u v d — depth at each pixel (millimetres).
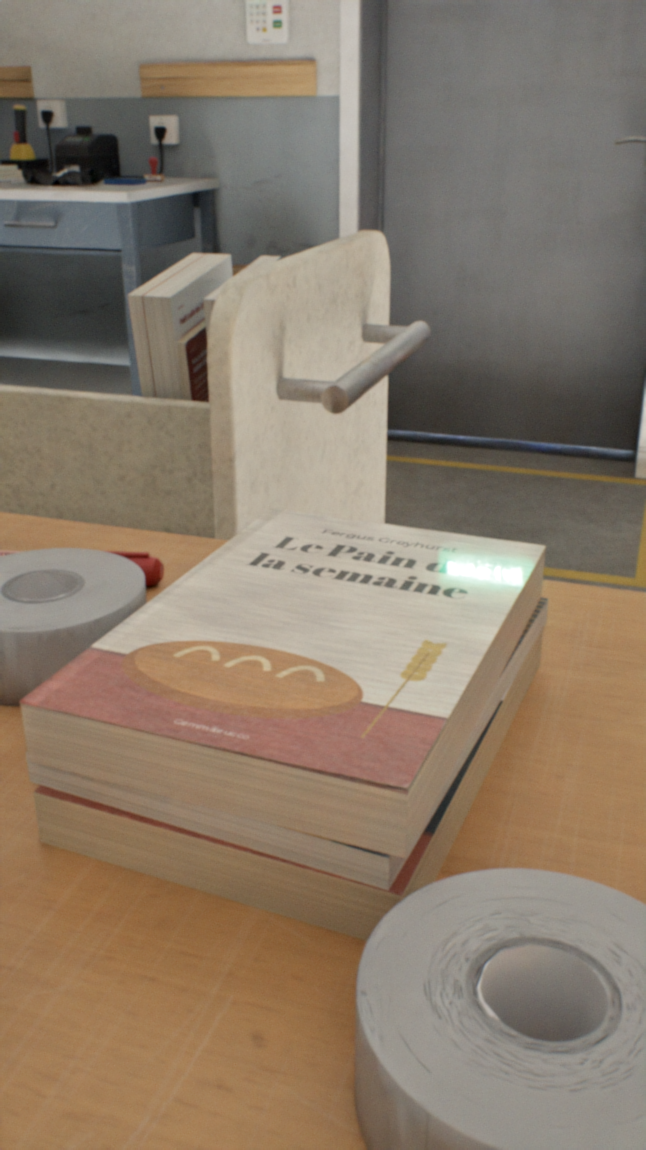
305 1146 272
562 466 3548
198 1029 306
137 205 3110
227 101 3400
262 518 519
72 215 3063
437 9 3337
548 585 592
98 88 3519
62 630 461
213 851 351
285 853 339
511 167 3447
